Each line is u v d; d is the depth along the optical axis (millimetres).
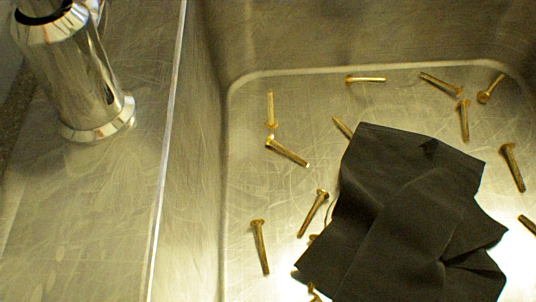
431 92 533
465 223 416
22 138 294
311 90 547
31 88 327
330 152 489
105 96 274
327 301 393
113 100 282
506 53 540
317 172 475
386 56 554
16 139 295
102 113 279
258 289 404
